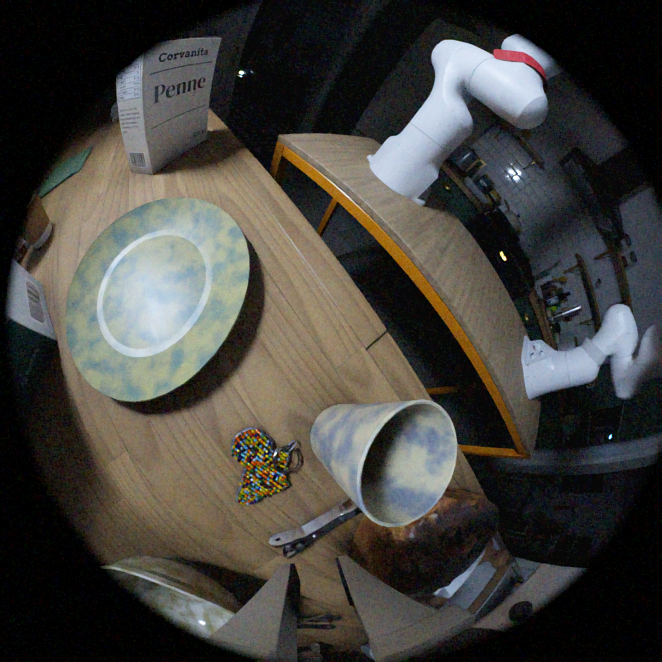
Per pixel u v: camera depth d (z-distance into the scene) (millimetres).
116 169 102
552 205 766
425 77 476
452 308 315
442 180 974
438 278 308
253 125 1563
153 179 139
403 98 669
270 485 123
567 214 698
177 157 161
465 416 1560
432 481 96
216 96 526
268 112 1716
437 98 164
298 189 1471
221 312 141
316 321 193
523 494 951
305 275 202
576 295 903
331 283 213
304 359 177
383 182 342
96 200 86
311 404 167
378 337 221
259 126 1600
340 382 185
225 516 99
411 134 246
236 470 121
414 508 81
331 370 185
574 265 830
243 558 85
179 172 160
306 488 139
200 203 147
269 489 122
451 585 108
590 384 746
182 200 138
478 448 562
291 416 156
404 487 104
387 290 1532
